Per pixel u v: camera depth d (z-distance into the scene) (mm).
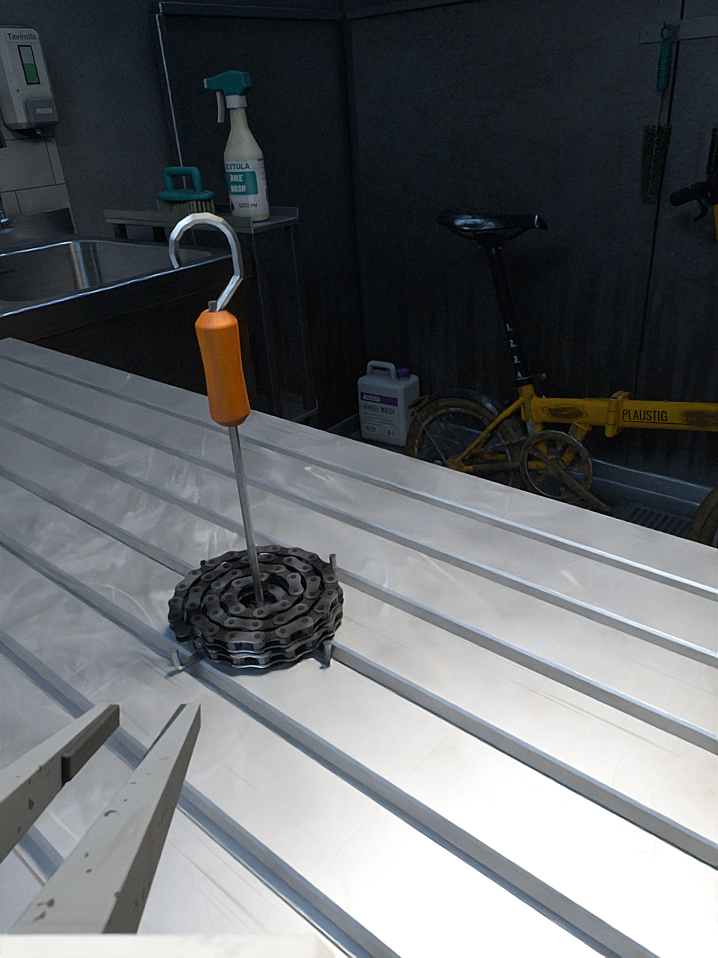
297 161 2185
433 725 319
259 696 342
